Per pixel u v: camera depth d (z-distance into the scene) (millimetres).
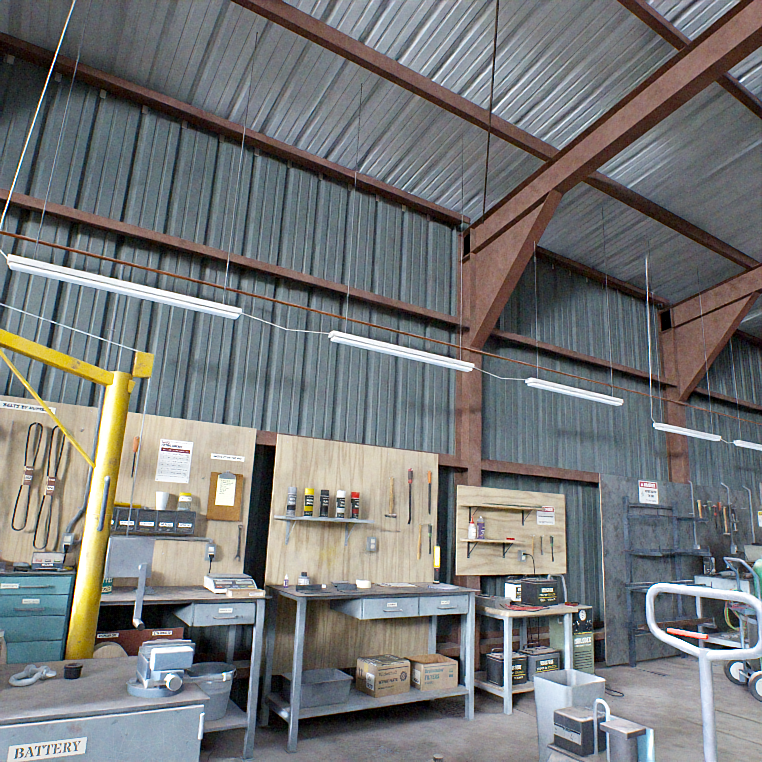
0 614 2810
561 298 6616
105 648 3000
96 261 3944
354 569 4342
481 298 5500
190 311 4241
